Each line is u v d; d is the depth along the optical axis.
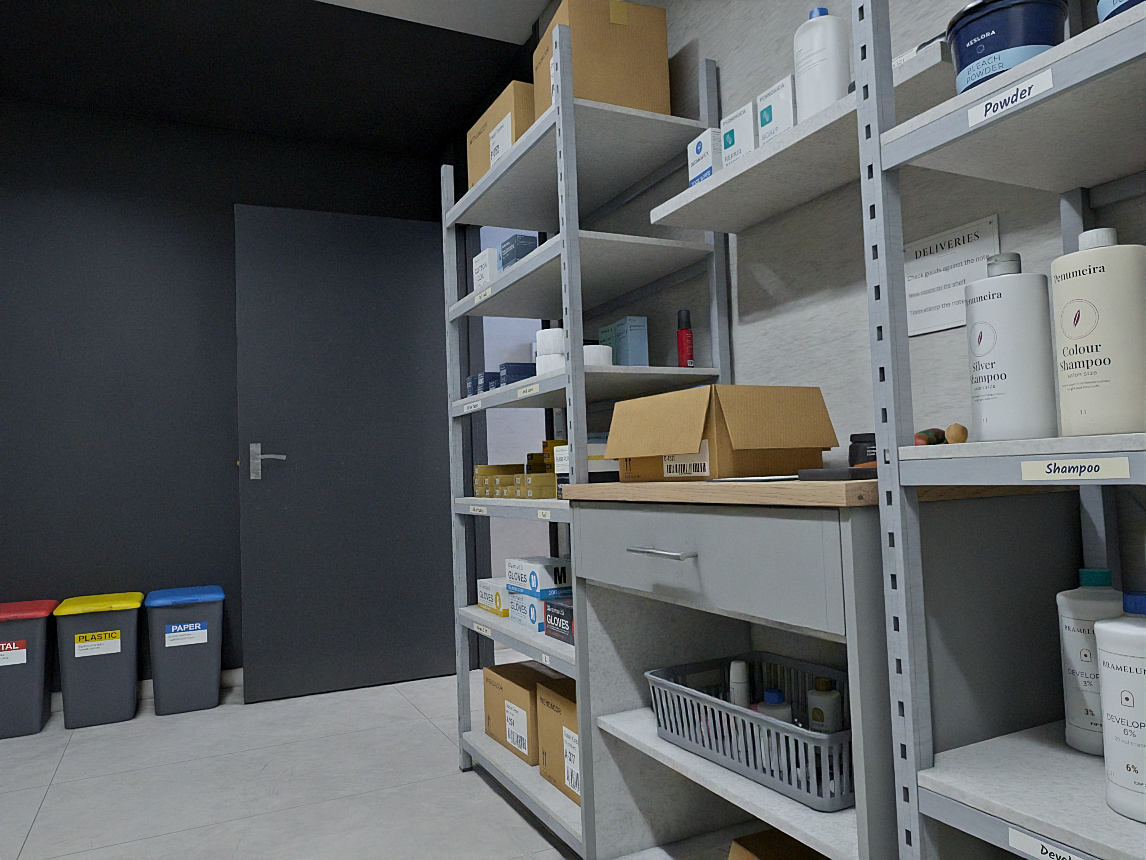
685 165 2.124
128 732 3.015
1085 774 0.915
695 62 2.077
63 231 3.463
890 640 0.971
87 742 2.914
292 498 3.451
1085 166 1.071
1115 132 0.961
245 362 3.407
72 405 3.439
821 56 1.432
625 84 1.959
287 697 3.422
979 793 0.874
